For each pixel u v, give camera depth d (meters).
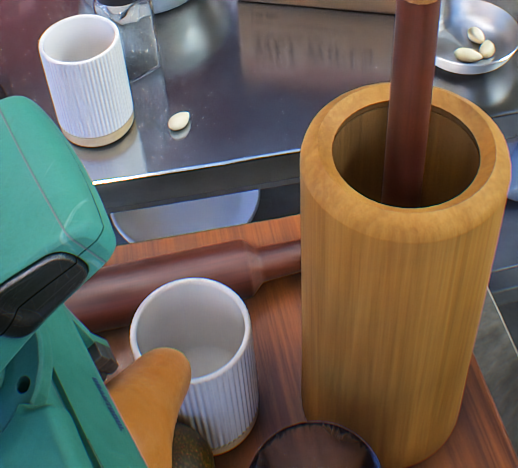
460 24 0.879
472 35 0.849
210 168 0.737
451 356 0.423
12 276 0.205
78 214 0.214
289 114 0.787
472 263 0.375
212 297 0.505
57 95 0.724
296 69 0.842
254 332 0.583
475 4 0.878
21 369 0.257
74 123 0.738
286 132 0.767
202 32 0.900
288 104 0.799
